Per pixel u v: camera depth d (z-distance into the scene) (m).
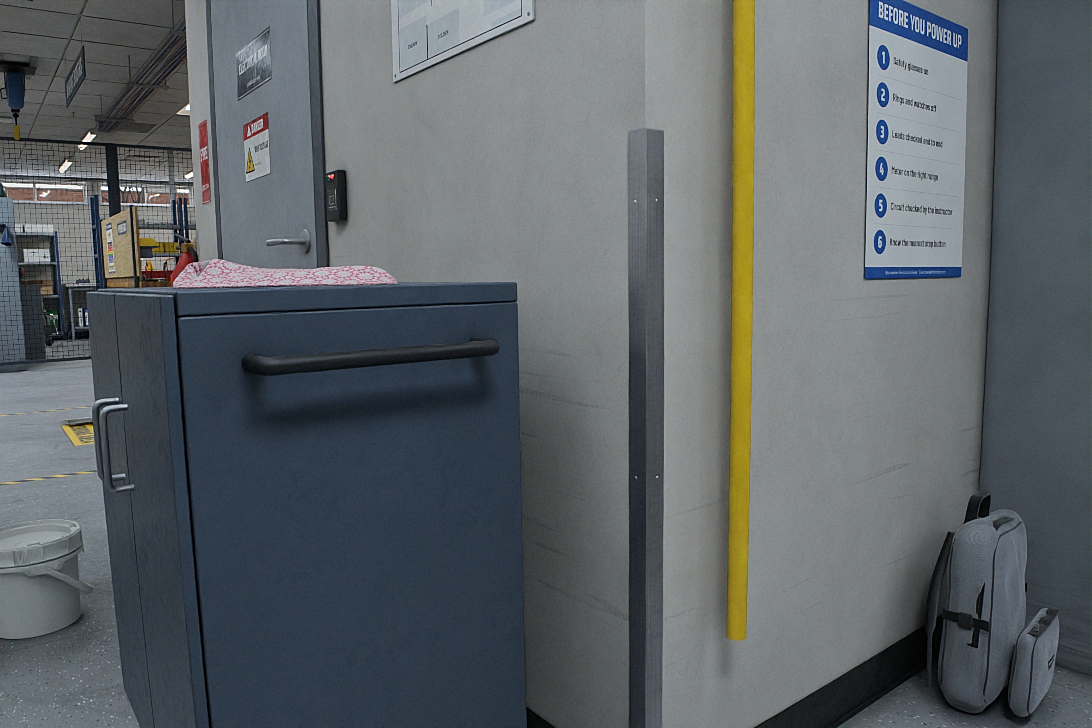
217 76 2.633
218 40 2.595
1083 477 1.651
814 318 1.355
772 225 1.261
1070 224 1.631
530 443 1.351
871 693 1.597
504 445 1.177
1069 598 1.691
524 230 1.313
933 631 1.604
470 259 1.455
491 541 1.177
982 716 1.532
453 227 1.493
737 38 1.108
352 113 1.811
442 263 1.538
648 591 1.150
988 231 1.758
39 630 1.937
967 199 1.680
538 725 1.402
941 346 1.658
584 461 1.238
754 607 1.319
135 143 9.615
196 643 0.921
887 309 1.505
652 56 1.067
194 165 2.994
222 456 0.923
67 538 1.970
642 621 1.159
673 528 1.174
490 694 1.201
